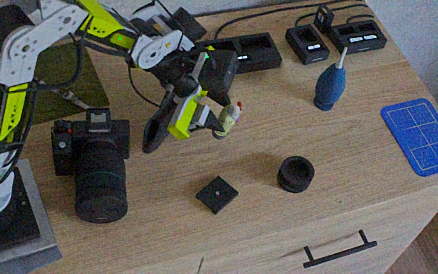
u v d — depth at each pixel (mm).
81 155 1062
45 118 1191
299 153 1179
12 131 869
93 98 1229
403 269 1982
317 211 1101
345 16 1433
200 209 1090
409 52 1809
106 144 1078
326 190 1130
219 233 1063
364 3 1469
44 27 764
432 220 2107
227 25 1384
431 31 1756
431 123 1242
